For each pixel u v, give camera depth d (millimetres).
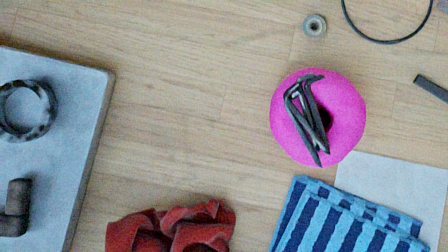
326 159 648
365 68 735
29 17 751
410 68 734
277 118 657
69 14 751
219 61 740
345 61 737
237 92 734
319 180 712
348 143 649
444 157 719
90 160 711
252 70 737
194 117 731
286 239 702
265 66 738
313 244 700
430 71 733
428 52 736
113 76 728
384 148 722
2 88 717
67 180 722
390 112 728
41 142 728
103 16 750
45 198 719
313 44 740
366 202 709
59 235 714
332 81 656
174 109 733
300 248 700
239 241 711
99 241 715
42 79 738
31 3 754
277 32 743
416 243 698
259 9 747
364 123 659
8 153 727
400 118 726
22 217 700
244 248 710
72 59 744
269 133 727
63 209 717
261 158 723
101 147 729
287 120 654
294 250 700
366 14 744
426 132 724
